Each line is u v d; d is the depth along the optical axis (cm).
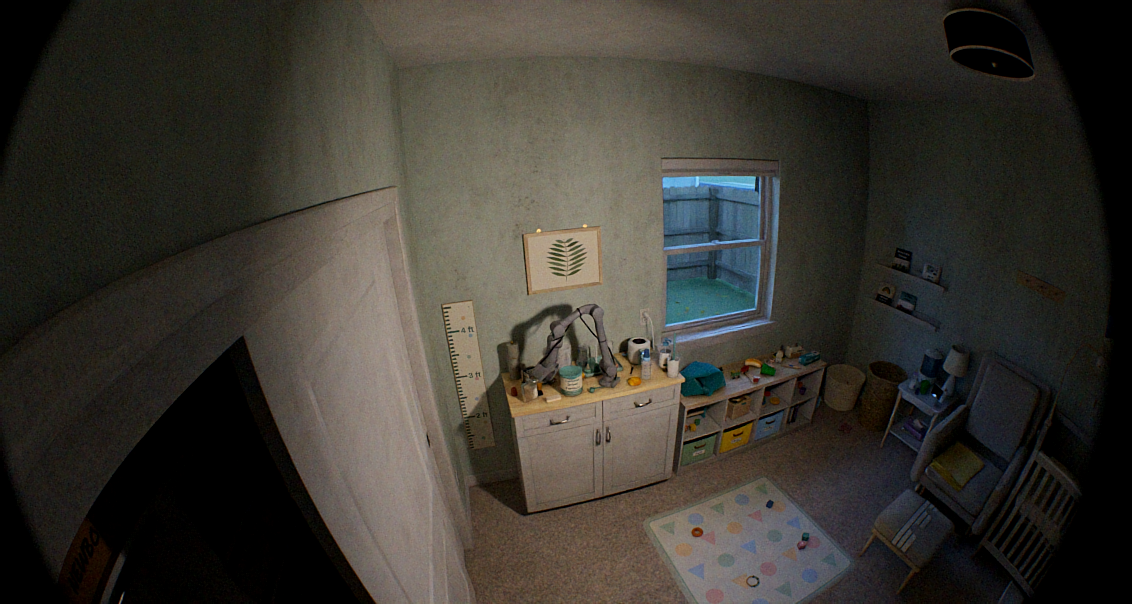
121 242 18.6
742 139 238.8
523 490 248.7
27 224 7.8
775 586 167.1
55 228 10.9
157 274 22.0
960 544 132.0
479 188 215.9
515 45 173.3
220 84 31.7
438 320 234.5
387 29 125.6
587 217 234.3
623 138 223.4
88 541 24.6
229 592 62.0
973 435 164.6
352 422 74.9
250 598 64.7
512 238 228.8
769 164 249.5
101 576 23.6
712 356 288.0
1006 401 140.4
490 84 198.5
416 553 98.3
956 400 194.9
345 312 84.4
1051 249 106.2
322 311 67.9
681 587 181.9
